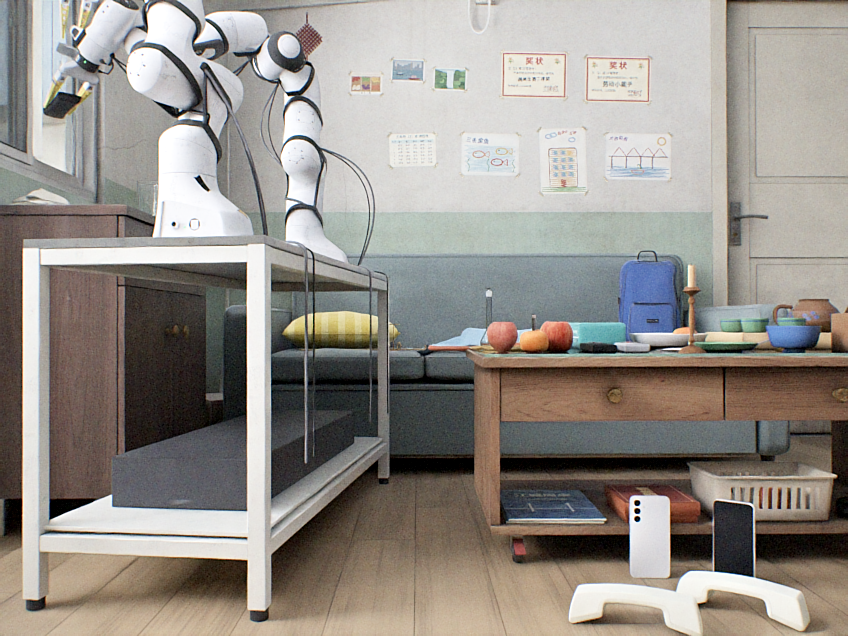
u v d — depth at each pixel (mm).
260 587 1345
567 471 2721
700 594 1393
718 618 1359
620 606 1418
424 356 3083
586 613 1326
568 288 3309
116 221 1867
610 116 3539
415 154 3527
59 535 1404
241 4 3526
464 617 1366
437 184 3528
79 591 1504
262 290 1349
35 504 1402
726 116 3545
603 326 1972
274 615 1378
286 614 1382
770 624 1331
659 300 3052
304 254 1479
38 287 1404
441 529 1954
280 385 2632
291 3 3528
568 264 3326
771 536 1883
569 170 3534
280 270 2000
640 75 3541
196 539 1375
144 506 1546
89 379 1864
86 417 1863
